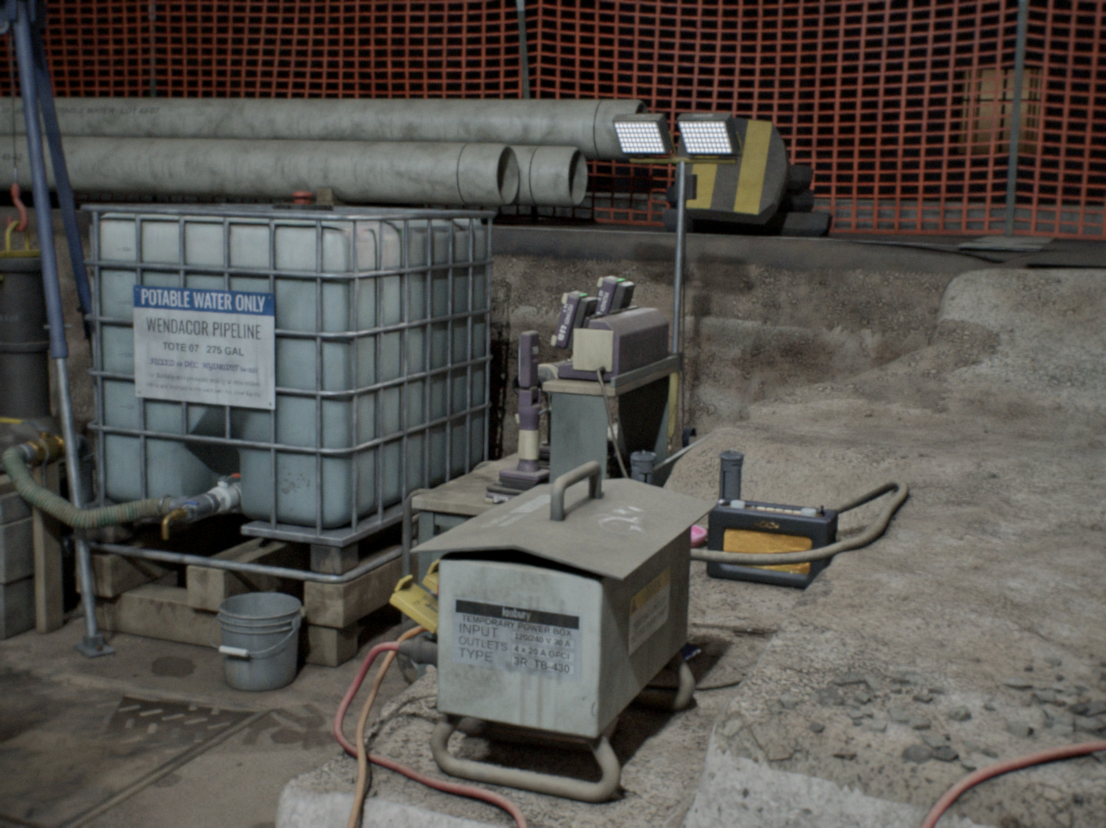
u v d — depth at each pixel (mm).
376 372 4522
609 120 6545
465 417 5201
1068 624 1706
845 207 6918
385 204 7077
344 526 4513
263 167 6677
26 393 4835
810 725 1348
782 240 5581
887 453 2858
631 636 1588
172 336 4472
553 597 1494
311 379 4342
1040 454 2849
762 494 2830
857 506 2613
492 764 1639
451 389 5067
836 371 5444
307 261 4290
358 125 7010
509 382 5978
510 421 5906
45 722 3957
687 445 3623
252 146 6737
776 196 5649
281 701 4171
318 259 4249
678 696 1805
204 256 4421
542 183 6525
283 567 4862
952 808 1258
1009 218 6636
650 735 1738
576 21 7255
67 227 5052
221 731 3923
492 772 1576
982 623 1670
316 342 4292
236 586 4598
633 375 2919
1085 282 3871
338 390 4342
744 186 5700
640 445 3272
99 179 7047
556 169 6491
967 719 1386
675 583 1748
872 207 6869
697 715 1808
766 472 2867
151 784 3583
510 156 6466
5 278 4759
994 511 2345
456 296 5042
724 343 5622
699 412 5602
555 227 6457
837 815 1285
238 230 4374
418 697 1844
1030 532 2193
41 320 4836
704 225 6048
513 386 3024
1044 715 1401
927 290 5329
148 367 4522
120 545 4801
